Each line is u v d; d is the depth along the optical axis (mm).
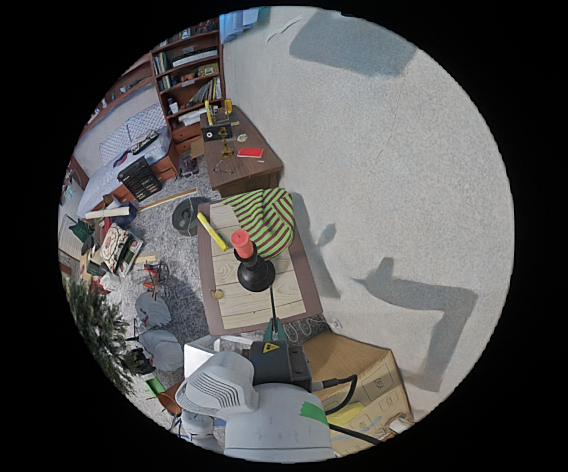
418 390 216
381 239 308
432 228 180
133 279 1034
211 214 598
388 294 328
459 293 133
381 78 127
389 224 273
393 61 83
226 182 639
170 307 1013
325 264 638
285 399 61
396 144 186
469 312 122
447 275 161
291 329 1075
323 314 1073
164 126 1352
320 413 53
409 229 229
